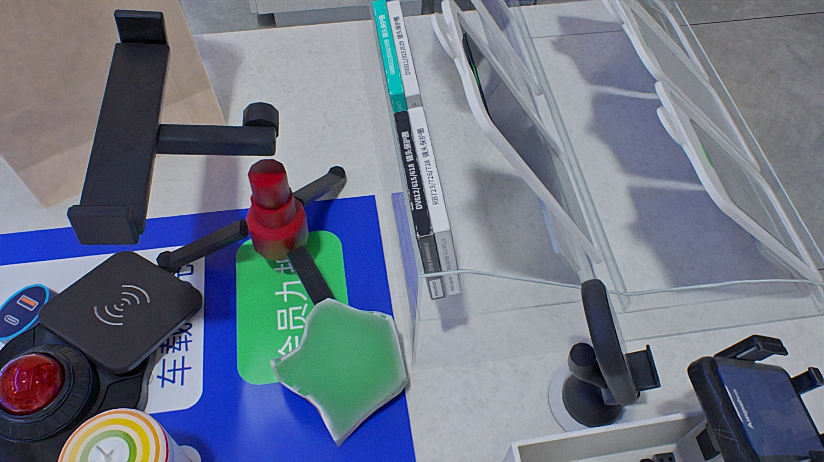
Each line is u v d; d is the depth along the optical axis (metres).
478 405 0.442
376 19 0.439
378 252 0.501
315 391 0.402
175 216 0.514
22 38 0.419
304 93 0.596
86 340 0.428
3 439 0.393
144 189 0.347
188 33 0.494
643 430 0.387
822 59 1.833
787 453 0.331
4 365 0.416
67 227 0.506
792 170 1.609
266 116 0.392
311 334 0.411
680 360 0.464
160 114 0.381
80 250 0.495
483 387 0.449
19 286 0.477
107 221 0.318
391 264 0.500
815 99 1.746
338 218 0.518
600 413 0.423
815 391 0.454
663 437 0.410
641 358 0.406
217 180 0.539
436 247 0.365
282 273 0.489
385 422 0.430
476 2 0.444
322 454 0.418
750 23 1.910
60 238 0.500
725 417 0.324
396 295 0.486
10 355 0.435
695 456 0.407
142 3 0.456
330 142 0.565
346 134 0.570
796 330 0.479
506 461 0.386
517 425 0.435
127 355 0.424
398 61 0.418
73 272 0.485
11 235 0.501
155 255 0.494
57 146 0.490
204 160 0.550
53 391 0.393
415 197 0.358
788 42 1.869
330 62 0.619
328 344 0.400
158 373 0.444
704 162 0.388
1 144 0.462
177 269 0.488
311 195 0.484
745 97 1.743
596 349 0.330
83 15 0.434
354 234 0.510
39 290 0.476
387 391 0.414
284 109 0.584
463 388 0.448
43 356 0.400
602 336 0.329
